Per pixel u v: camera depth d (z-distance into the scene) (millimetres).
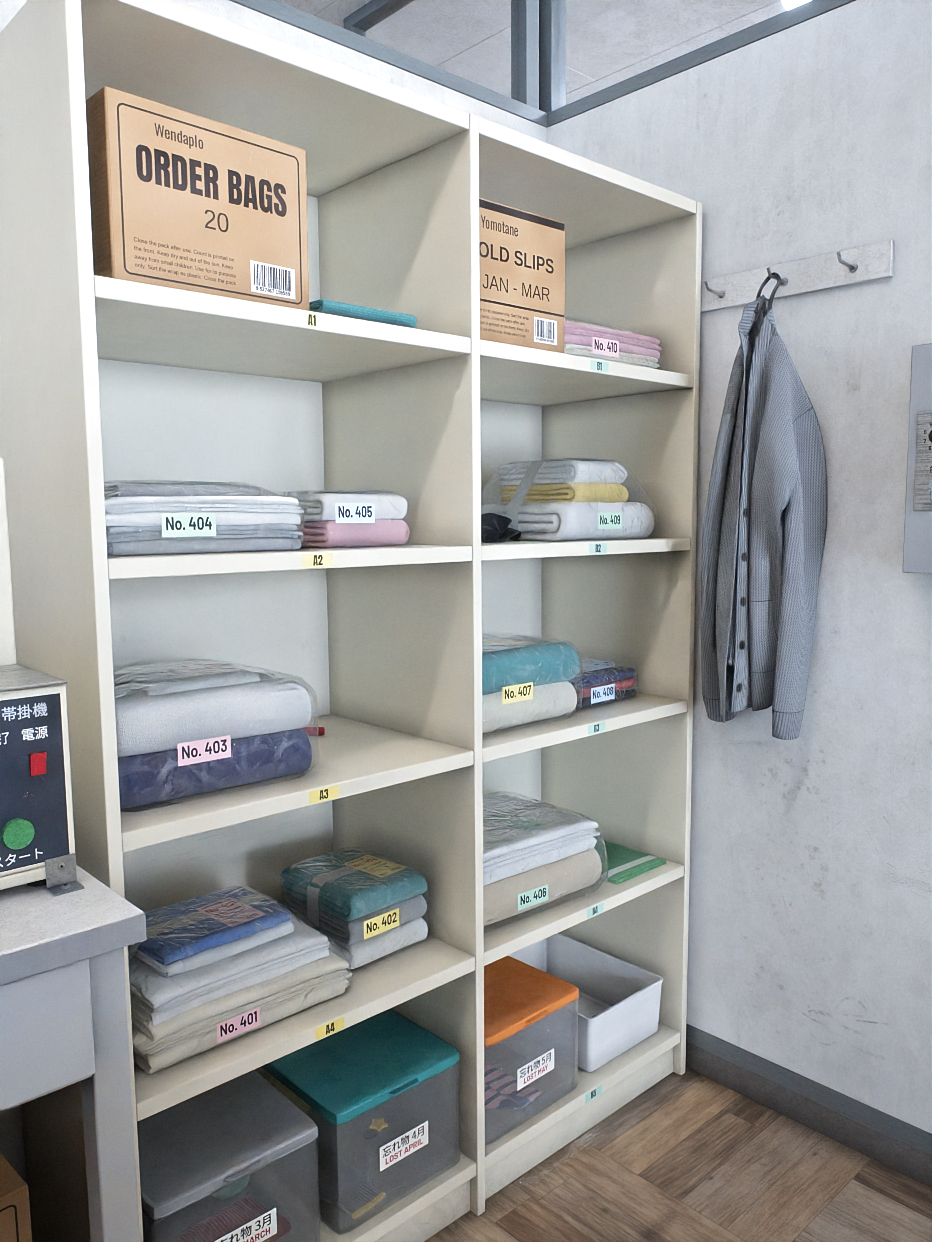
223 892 1514
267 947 1394
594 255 2009
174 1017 1266
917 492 1498
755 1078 1923
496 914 1661
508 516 1801
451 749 1533
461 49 2849
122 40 1143
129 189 1102
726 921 1947
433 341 1401
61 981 913
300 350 1414
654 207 1781
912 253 1570
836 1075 1794
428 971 1514
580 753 2154
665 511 1930
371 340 1340
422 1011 1683
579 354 1724
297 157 1259
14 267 1193
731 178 1801
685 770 1946
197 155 1159
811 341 1712
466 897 1568
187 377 1572
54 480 1150
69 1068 925
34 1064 901
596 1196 1661
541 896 1712
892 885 1684
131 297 1090
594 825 1822
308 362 1523
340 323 1288
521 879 1704
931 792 1620
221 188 1185
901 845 1666
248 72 1229
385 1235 1500
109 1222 987
